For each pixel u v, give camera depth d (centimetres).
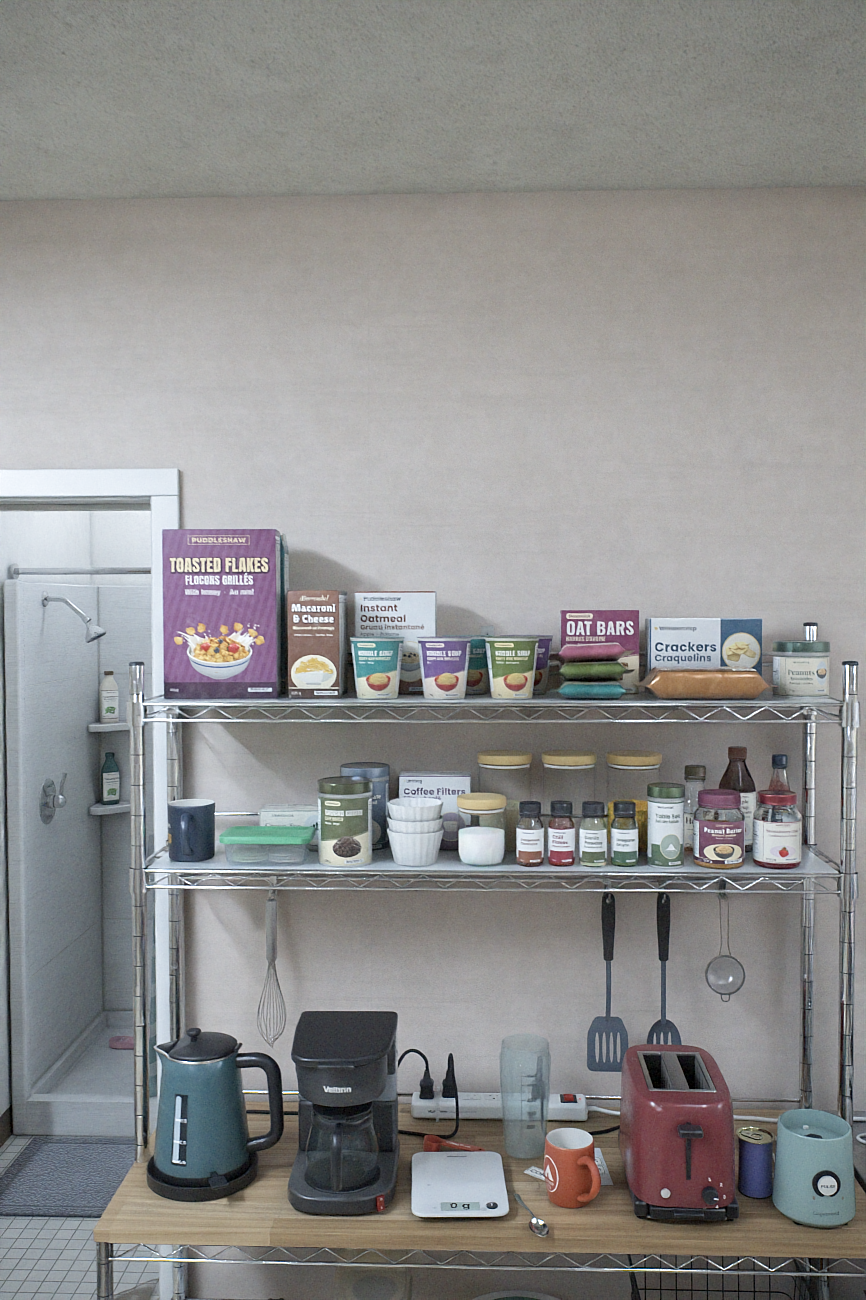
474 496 214.1
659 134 186.0
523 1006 217.3
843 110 177.2
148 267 215.0
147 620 481.3
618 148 191.7
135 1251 327.9
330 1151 173.4
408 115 178.6
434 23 150.4
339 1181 172.9
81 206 215.1
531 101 173.7
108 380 216.1
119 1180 366.8
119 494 215.4
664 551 213.0
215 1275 221.7
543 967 216.8
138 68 162.8
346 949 218.2
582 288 211.8
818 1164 171.9
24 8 146.4
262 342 214.6
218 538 195.5
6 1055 398.0
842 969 188.0
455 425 213.7
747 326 210.9
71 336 216.1
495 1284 219.5
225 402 215.3
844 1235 170.9
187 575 195.7
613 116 179.1
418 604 204.2
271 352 214.6
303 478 215.3
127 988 487.5
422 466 214.3
